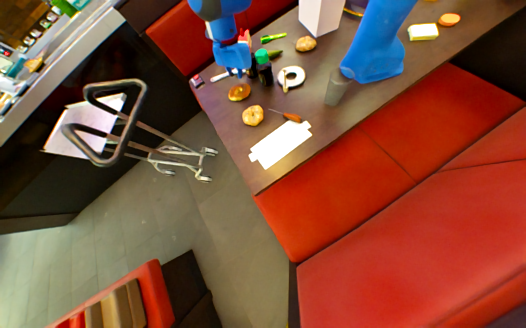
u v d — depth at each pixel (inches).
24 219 54.19
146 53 36.31
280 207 26.66
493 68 21.59
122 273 52.31
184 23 31.49
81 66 30.79
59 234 72.49
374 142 25.20
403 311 7.14
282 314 34.60
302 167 27.75
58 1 59.63
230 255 43.08
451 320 6.00
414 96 25.14
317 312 10.40
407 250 10.31
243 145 20.23
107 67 33.85
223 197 49.56
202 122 62.79
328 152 27.07
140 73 39.38
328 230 23.22
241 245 43.12
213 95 25.09
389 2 10.64
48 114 33.92
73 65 29.43
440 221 10.60
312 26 22.12
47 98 31.46
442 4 17.84
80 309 32.86
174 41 33.44
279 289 36.65
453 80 23.80
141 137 57.94
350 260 13.68
